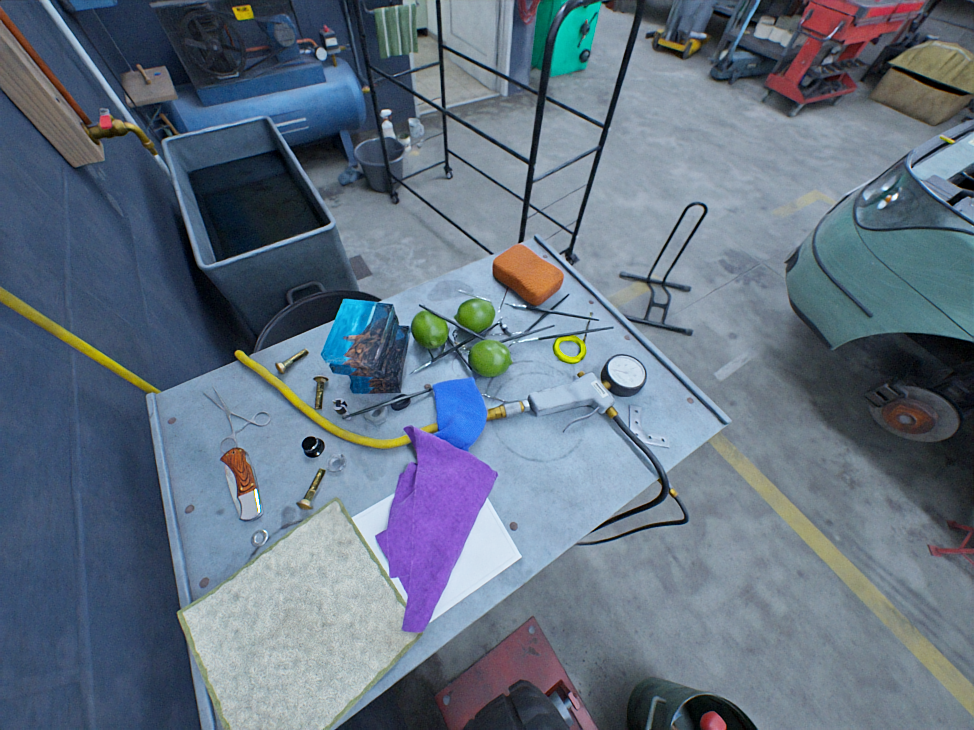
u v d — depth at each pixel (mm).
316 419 547
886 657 1262
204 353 1060
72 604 372
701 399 600
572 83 3714
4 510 354
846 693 1205
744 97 3706
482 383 607
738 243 2445
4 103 692
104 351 624
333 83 2314
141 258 960
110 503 480
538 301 683
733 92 3761
